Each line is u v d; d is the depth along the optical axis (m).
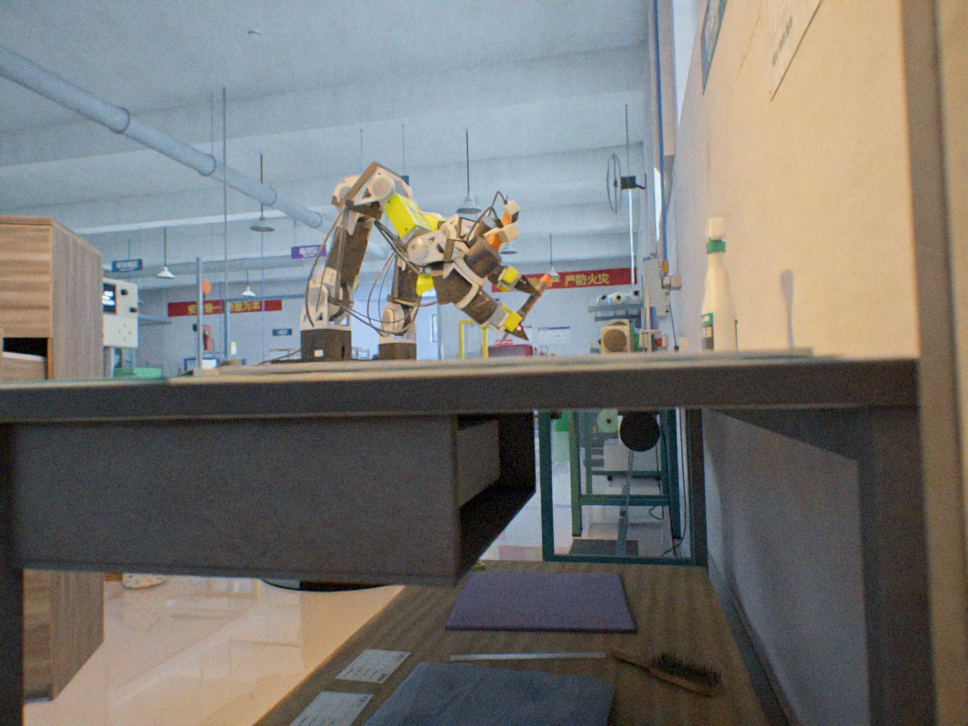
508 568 2.048
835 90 0.845
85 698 1.691
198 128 7.297
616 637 1.470
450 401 0.522
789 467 1.170
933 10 0.303
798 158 1.035
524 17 5.758
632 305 6.084
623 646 1.419
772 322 1.266
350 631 2.109
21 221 1.699
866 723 0.814
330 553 0.594
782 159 1.139
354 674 1.314
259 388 0.560
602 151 8.995
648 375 0.489
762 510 1.435
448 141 8.617
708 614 1.598
